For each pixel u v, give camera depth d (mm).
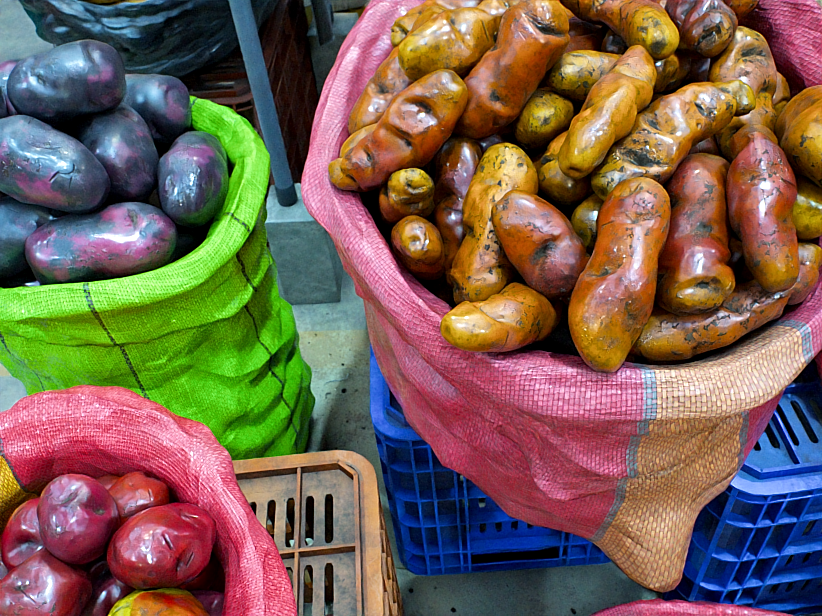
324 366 1293
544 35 553
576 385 505
